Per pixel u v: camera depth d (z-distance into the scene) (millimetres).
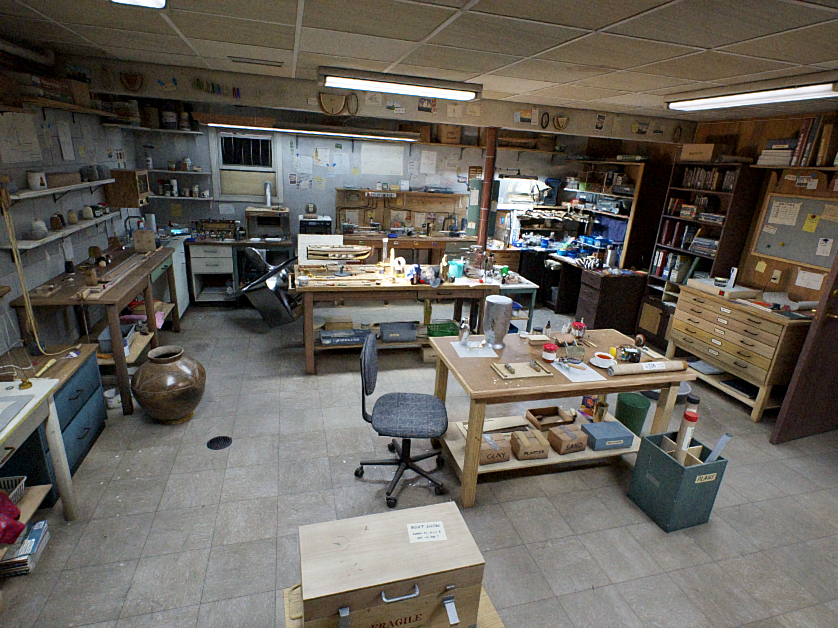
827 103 3332
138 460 2789
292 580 2076
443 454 3036
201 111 5301
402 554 1409
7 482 2281
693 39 1994
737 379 4119
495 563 2234
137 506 2438
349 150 5867
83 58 3370
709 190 4527
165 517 2379
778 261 4142
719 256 4393
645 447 2602
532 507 2616
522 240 6274
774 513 2694
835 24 1696
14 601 1902
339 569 1345
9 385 2064
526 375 2469
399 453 2832
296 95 3815
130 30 2515
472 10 1823
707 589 2168
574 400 3857
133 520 2347
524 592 2092
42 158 3219
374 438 3159
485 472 2615
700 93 3106
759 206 4291
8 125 2848
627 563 2283
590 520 2547
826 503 2808
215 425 3188
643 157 5319
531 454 2718
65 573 2039
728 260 4439
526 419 3164
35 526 2161
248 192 5754
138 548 2187
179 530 2304
